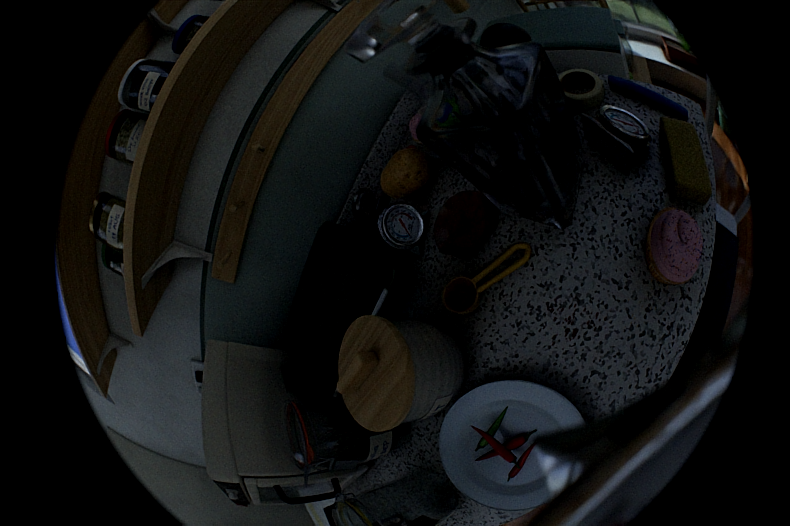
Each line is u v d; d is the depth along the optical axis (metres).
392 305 0.310
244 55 0.223
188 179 0.269
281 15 0.214
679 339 0.062
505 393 0.170
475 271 0.256
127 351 0.197
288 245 0.449
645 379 0.080
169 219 0.238
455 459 0.173
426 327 0.221
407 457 0.233
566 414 0.118
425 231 0.334
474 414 0.187
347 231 0.397
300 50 0.285
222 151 0.295
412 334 0.198
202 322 0.370
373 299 0.288
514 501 0.099
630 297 0.118
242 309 0.430
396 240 0.310
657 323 0.088
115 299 0.172
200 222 0.315
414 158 0.316
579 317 0.153
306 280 0.384
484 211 0.264
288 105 0.319
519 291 0.208
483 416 0.184
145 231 0.153
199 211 0.307
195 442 0.388
